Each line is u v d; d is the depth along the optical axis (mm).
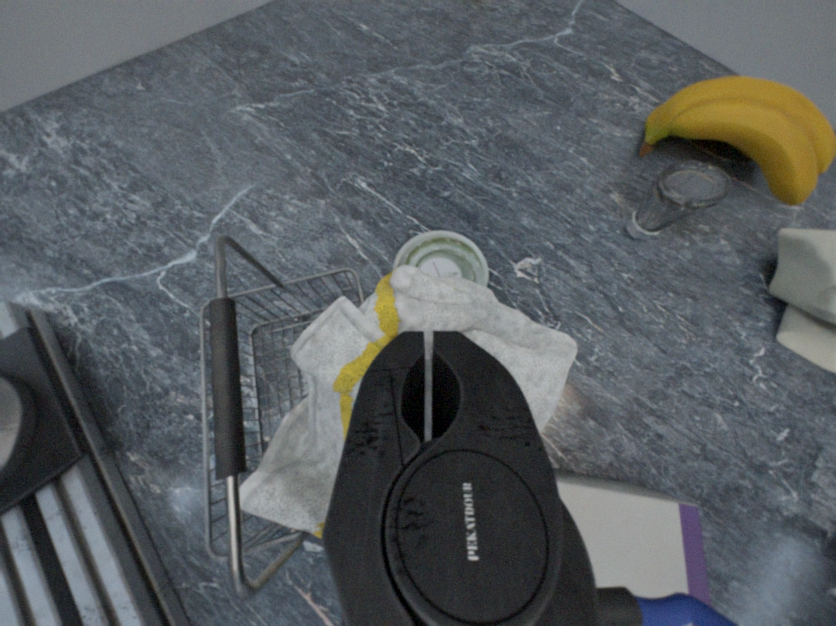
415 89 410
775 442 266
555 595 70
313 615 219
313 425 224
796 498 252
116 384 270
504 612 58
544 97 411
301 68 419
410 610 62
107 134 370
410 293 250
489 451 88
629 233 332
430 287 254
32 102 385
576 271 320
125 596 196
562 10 480
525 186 357
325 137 376
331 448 206
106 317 291
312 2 472
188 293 301
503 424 97
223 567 227
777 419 273
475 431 94
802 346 294
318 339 201
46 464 216
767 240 339
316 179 354
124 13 384
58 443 220
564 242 332
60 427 224
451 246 312
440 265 309
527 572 64
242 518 208
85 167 352
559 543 68
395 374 119
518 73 426
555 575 63
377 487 79
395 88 410
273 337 288
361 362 181
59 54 374
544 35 457
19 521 209
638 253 330
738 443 265
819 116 293
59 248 315
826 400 280
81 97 390
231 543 111
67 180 345
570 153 377
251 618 217
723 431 269
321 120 386
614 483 229
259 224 331
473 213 342
